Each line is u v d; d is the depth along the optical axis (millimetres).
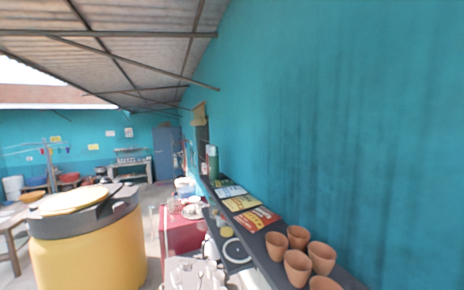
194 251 1378
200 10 975
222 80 1230
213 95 1482
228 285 1074
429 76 276
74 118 4821
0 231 1936
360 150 383
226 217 716
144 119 5468
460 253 259
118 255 1566
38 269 1352
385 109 334
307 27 494
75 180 4668
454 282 267
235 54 983
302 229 516
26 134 4500
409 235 314
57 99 8121
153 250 2417
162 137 5465
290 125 593
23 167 4561
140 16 1012
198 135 2537
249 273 1012
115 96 2877
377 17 335
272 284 405
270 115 701
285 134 621
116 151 5294
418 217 301
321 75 463
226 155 1272
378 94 343
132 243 1713
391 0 313
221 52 1205
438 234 280
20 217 2139
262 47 719
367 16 351
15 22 891
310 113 507
